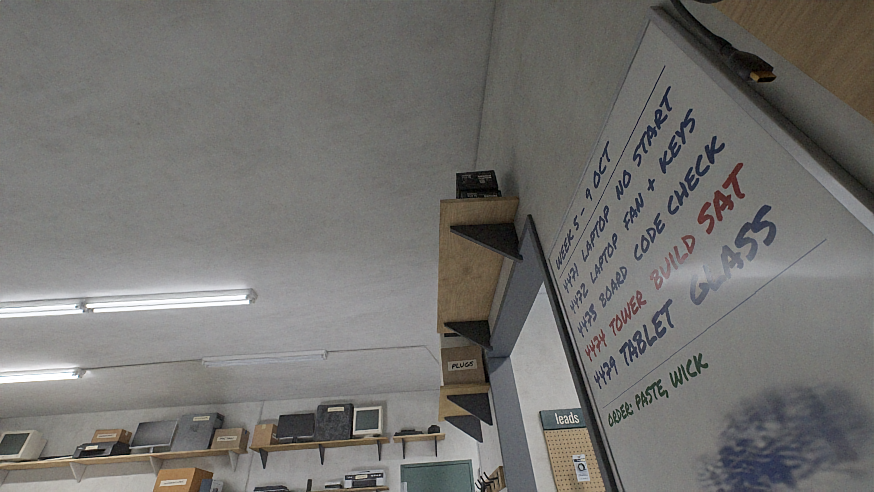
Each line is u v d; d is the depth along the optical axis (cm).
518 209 122.8
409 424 480.2
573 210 77.5
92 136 172.8
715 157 40.6
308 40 145.9
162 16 136.2
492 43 147.5
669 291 49.2
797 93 32.9
